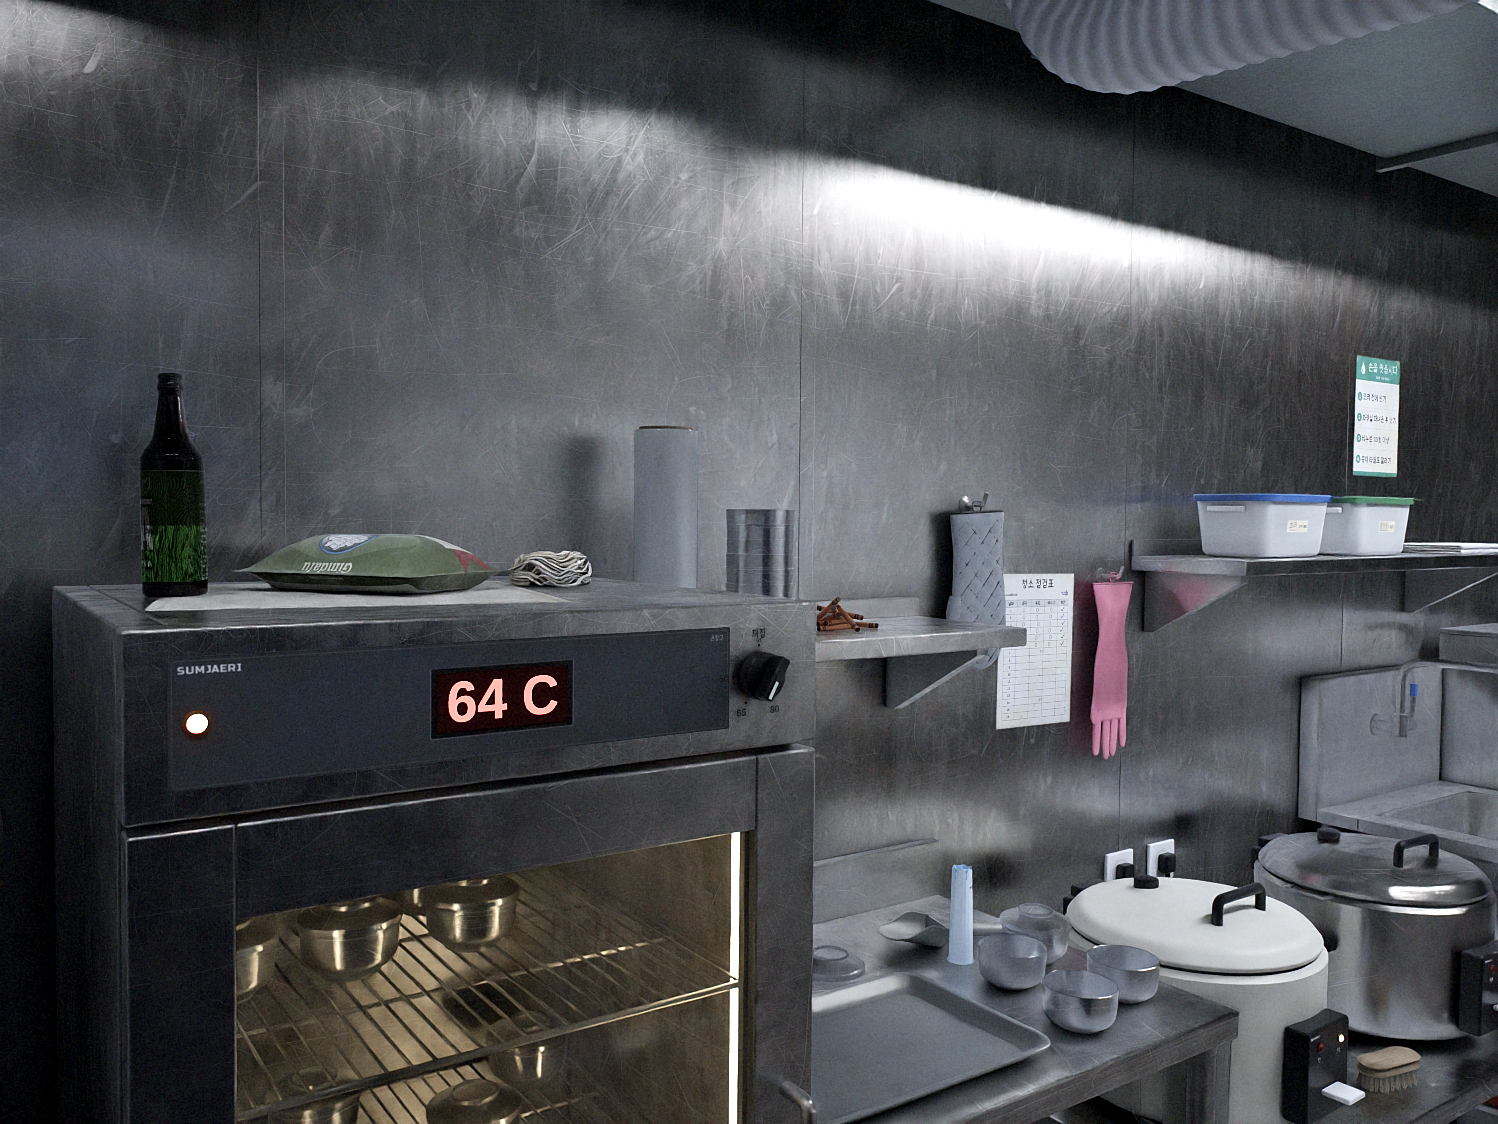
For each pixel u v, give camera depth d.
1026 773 2.304
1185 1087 1.873
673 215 1.808
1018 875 2.302
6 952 1.347
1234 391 2.646
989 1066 1.431
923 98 2.088
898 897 2.090
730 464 1.884
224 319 1.453
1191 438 2.563
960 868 1.838
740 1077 1.206
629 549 1.786
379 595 1.215
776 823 1.191
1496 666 2.711
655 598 1.224
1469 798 2.997
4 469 1.329
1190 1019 1.623
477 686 1.006
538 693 1.039
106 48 1.371
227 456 1.460
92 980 1.033
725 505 1.882
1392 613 3.073
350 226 1.534
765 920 1.188
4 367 1.325
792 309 1.942
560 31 1.691
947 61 2.118
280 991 1.457
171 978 0.878
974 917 2.026
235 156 1.453
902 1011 1.632
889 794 2.103
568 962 1.310
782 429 1.940
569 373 1.719
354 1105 1.380
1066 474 2.338
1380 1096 2.029
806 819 1.213
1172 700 2.559
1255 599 2.722
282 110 1.481
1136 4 1.418
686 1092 1.375
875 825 2.087
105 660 0.927
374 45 1.544
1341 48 2.060
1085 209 2.341
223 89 1.443
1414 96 2.290
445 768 0.994
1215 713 2.650
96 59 1.365
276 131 1.478
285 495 1.500
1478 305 3.275
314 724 0.931
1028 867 2.317
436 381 1.607
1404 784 3.040
